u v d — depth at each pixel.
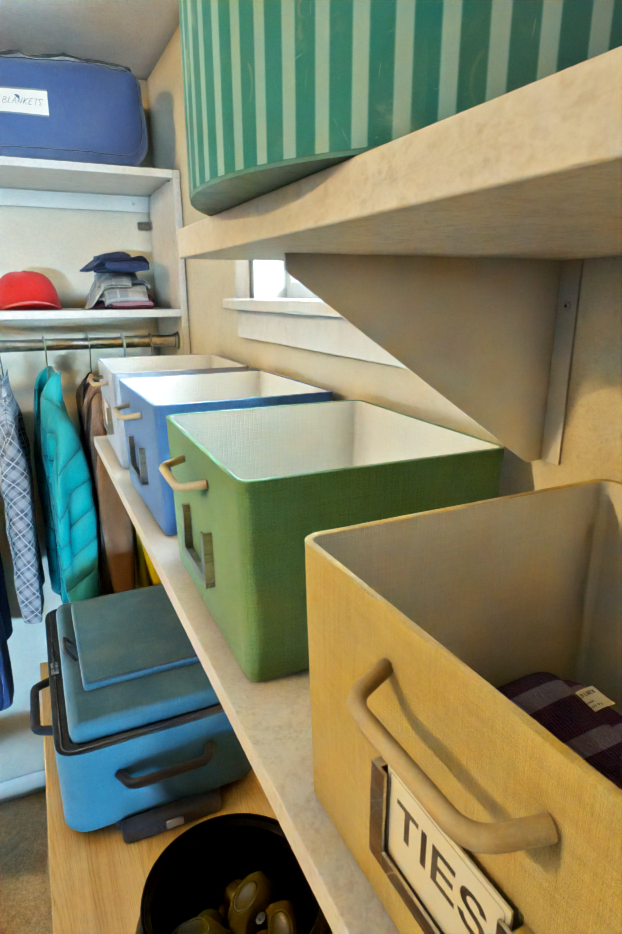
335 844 0.373
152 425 0.811
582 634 0.501
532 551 0.451
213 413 0.745
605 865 0.180
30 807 2.192
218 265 1.399
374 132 0.214
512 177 0.153
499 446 0.573
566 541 0.466
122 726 1.026
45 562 2.065
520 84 0.196
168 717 1.062
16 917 1.805
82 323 1.923
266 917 0.864
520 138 0.149
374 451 0.796
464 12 0.194
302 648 0.533
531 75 0.195
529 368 0.527
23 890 1.886
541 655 0.485
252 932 0.849
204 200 0.325
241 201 0.329
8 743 2.174
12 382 1.881
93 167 1.511
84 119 1.450
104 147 1.487
